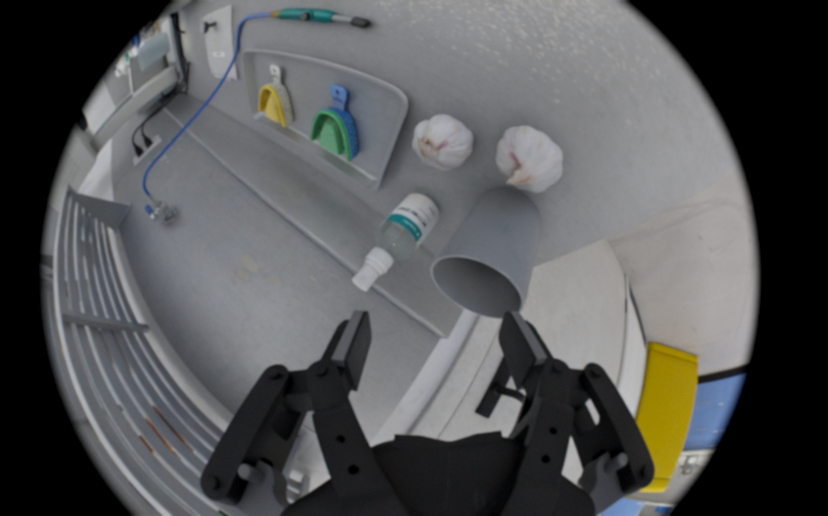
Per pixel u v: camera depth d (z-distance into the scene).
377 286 0.290
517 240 0.129
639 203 0.080
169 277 0.203
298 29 0.088
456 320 0.311
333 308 0.284
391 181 0.247
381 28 0.082
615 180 0.087
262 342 0.240
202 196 0.250
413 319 0.314
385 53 0.105
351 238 0.295
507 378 0.339
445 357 0.318
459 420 0.296
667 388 0.470
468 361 0.313
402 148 0.194
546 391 0.050
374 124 0.181
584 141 0.086
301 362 0.251
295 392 0.061
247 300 0.247
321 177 0.307
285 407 0.063
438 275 0.179
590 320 0.495
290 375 0.065
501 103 0.105
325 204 0.297
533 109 0.094
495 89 0.097
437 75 0.109
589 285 0.538
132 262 0.166
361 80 0.137
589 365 0.054
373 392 0.268
